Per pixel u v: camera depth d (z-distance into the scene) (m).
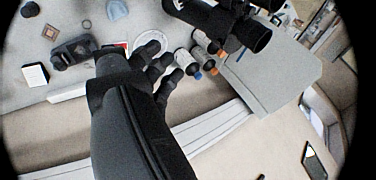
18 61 0.167
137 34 0.358
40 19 0.152
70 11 0.191
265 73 0.342
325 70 1.311
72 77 0.338
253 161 0.366
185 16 0.247
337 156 0.529
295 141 0.467
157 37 0.404
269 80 0.335
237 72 0.454
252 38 0.130
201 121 0.377
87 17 0.230
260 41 0.152
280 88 0.304
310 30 1.190
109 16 0.243
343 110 1.041
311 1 0.910
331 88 1.252
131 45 0.381
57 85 0.317
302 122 0.592
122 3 0.242
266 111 0.371
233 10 0.141
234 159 0.363
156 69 0.112
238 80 0.459
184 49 0.494
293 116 0.607
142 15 0.312
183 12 0.244
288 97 0.283
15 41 0.133
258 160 0.371
